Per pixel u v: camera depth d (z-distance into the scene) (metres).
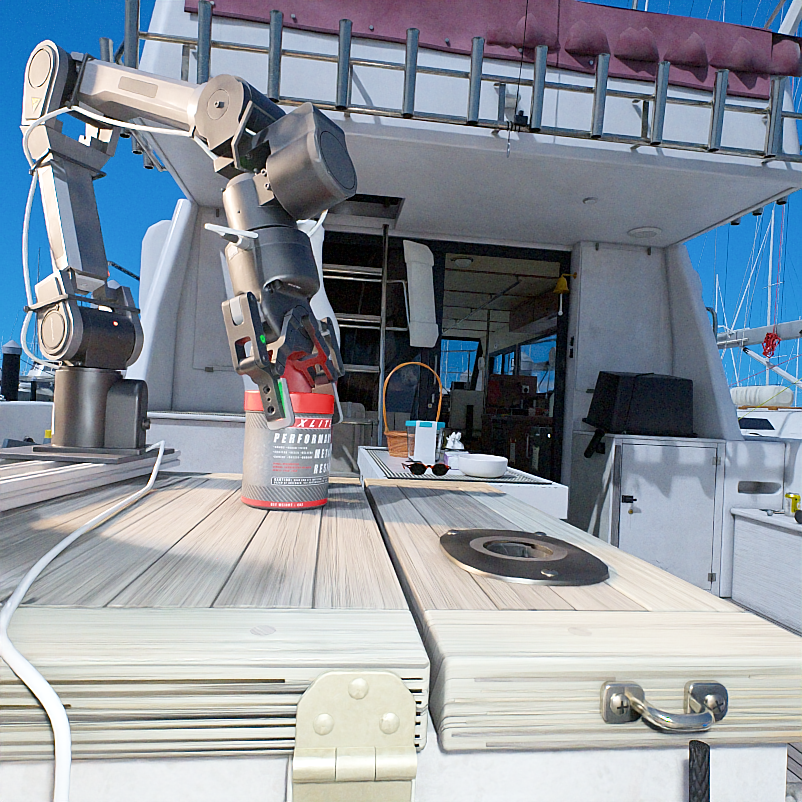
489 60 2.275
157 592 0.245
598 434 2.950
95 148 0.647
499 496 0.587
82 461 0.529
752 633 0.230
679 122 2.363
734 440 2.958
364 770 0.179
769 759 0.221
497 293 4.869
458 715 0.192
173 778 0.195
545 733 0.195
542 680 0.195
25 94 0.601
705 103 2.255
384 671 0.187
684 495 2.917
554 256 3.492
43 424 2.409
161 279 2.848
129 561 0.290
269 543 0.340
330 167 0.441
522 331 5.499
